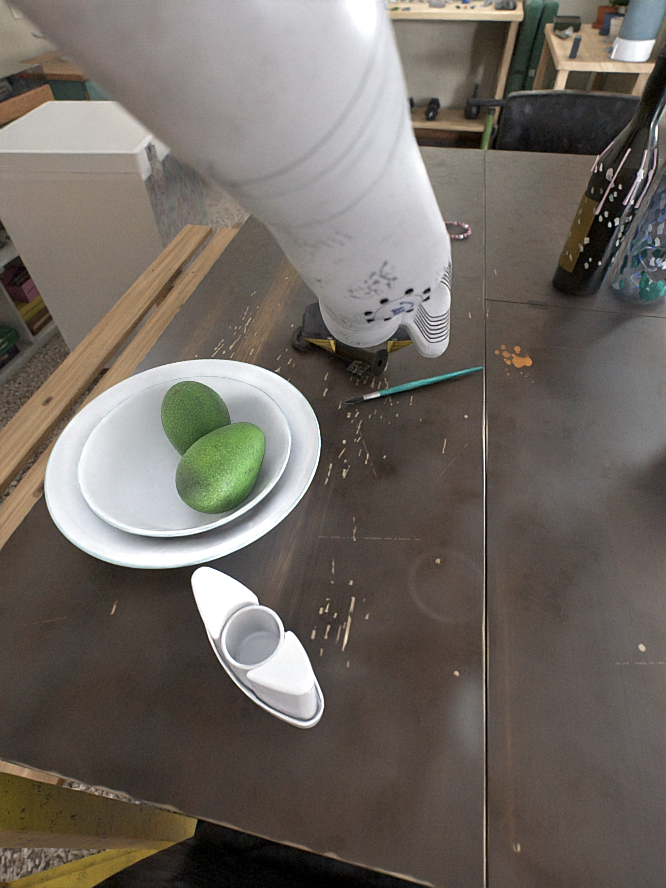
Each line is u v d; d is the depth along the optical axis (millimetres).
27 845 405
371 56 115
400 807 318
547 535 453
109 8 85
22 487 862
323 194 144
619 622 397
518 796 321
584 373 607
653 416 554
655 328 667
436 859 301
